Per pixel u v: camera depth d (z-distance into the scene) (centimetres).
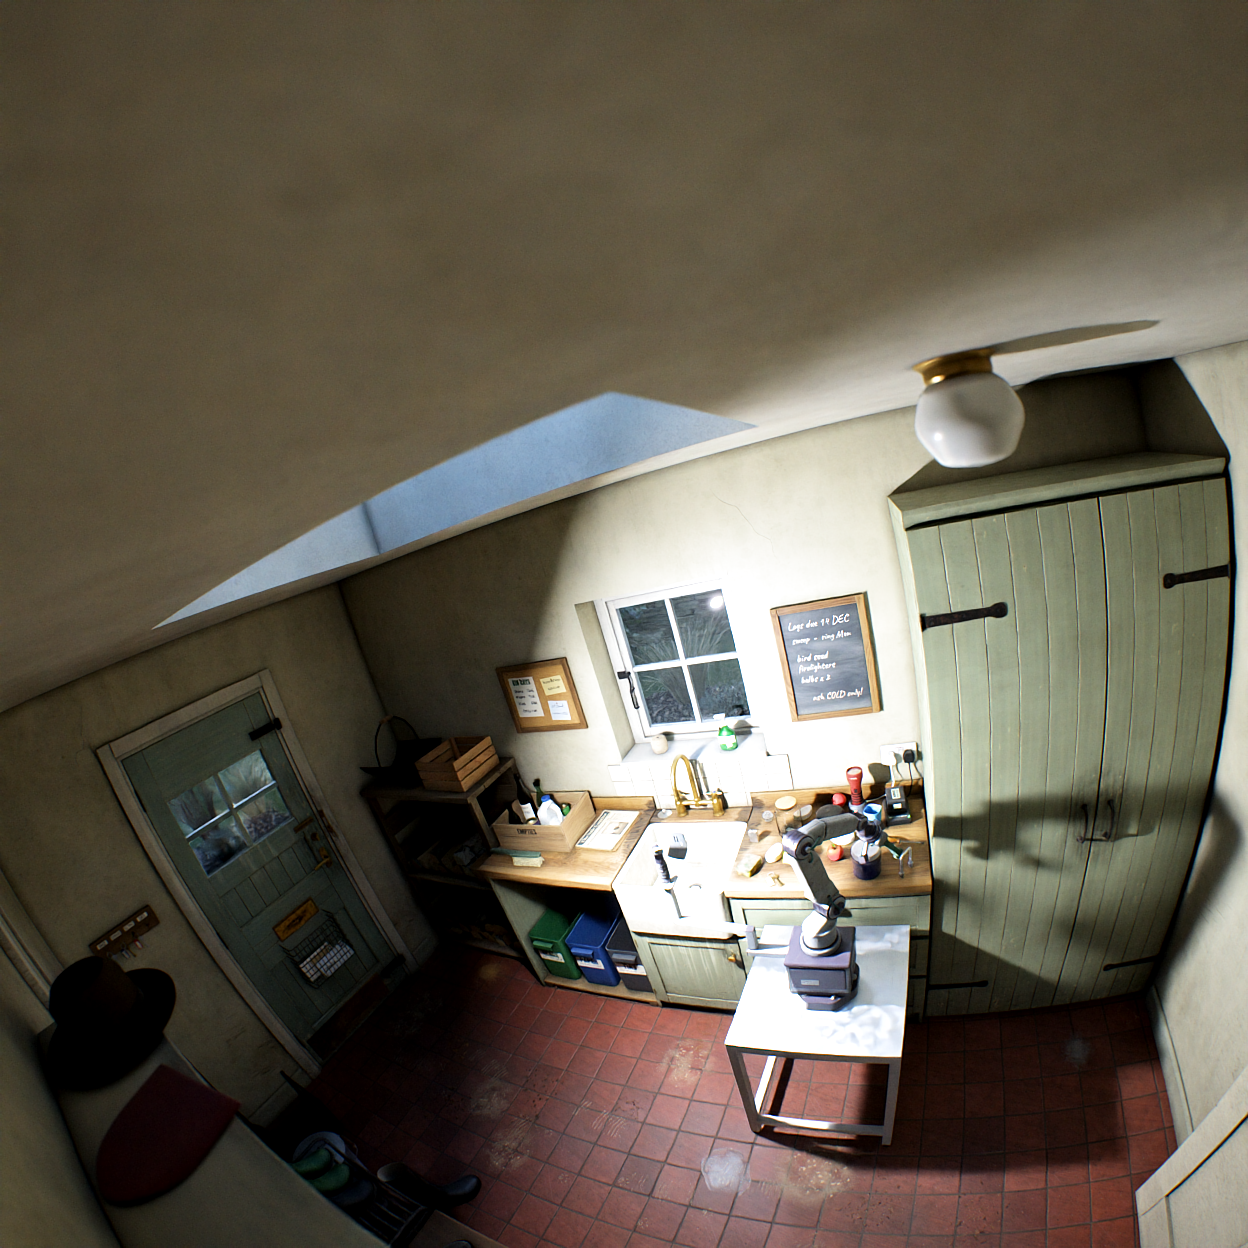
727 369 50.2
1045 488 108.5
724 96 10.4
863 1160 126.5
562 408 49.5
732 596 226.4
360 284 16.0
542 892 279.6
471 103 9.0
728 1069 187.2
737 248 21.7
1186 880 113.1
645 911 204.5
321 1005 236.2
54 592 35.0
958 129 11.6
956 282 30.3
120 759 178.1
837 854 178.3
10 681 72.0
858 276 27.8
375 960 275.9
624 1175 147.9
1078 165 12.5
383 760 313.9
